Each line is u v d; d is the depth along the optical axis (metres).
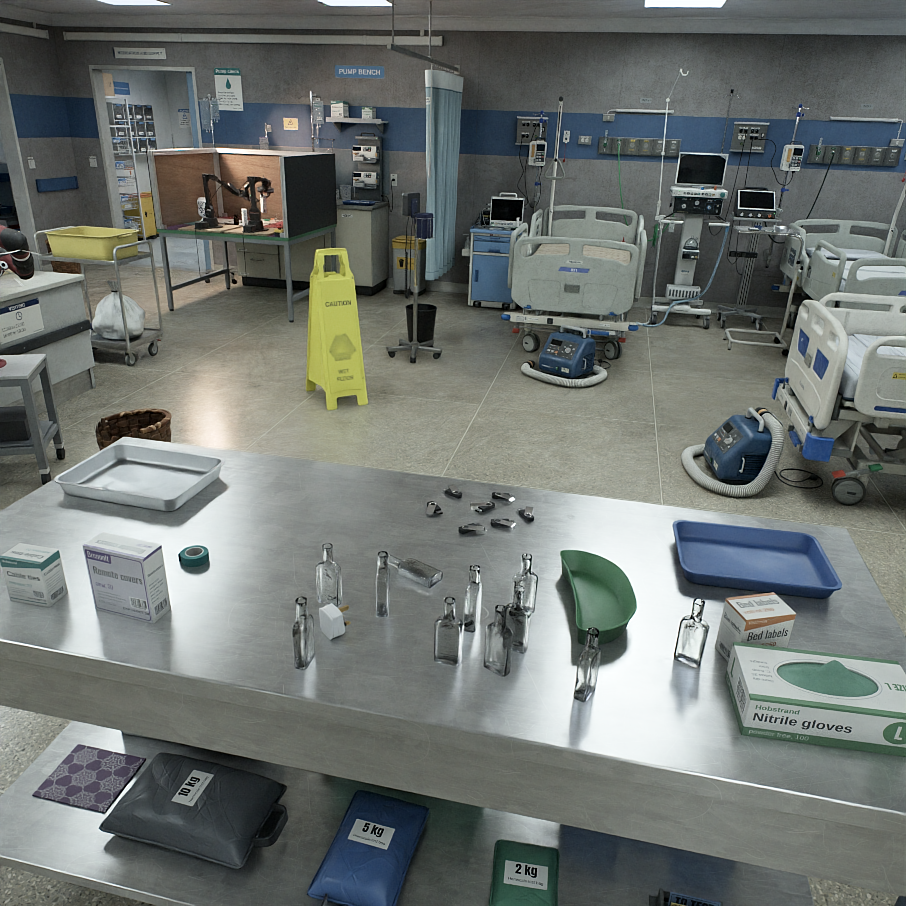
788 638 1.182
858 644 1.258
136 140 10.442
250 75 7.635
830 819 0.973
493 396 4.986
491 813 1.642
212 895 1.449
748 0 5.602
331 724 1.134
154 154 6.335
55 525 1.533
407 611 1.302
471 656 1.197
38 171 7.932
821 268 5.561
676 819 1.058
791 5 5.751
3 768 2.043
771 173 6.950
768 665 1.093
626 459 4.101
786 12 6.083
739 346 6.369
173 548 1.466
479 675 1.156
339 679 1.138
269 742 1.181
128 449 1.820
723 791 0.993
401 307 7.305
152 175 6.365
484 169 7.498
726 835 1.049
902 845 0.988
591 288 5.456
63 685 1.237
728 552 1.515
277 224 7.091
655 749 1.029
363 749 1.141
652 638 1.254
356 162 7.746
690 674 1.174
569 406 4.855
